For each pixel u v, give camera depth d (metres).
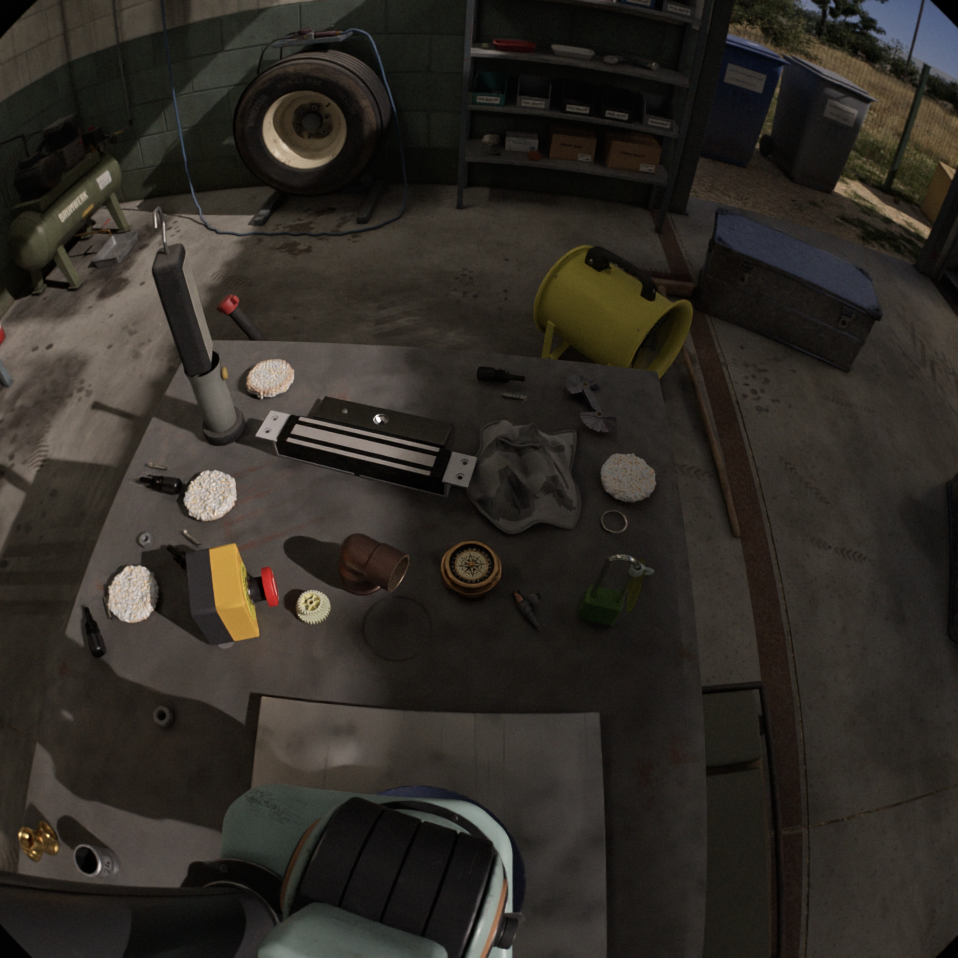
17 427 1.770
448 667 0.562
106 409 1.845
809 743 1.286
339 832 0.180
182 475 0.677
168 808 0.441
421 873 0.171
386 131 2.369
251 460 0.698
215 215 2.714
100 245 2.584
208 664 0.539
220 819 0.444
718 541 1.666
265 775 0.466
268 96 2.090
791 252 2.137
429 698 0.541
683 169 2.715
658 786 0.494
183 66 2.234
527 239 2.599
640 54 2.215
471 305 2.254
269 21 2.094
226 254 2.459
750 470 1.839
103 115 2.383
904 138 3.585
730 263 2.127
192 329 0.565
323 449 0.671
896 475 1.883
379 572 0.549
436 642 0.577
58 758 0.444
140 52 2.100
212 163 2.772
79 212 2.172
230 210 2.743
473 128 2.650
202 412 0.669
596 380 0.815
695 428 1.935
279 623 0.575
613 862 0.448
